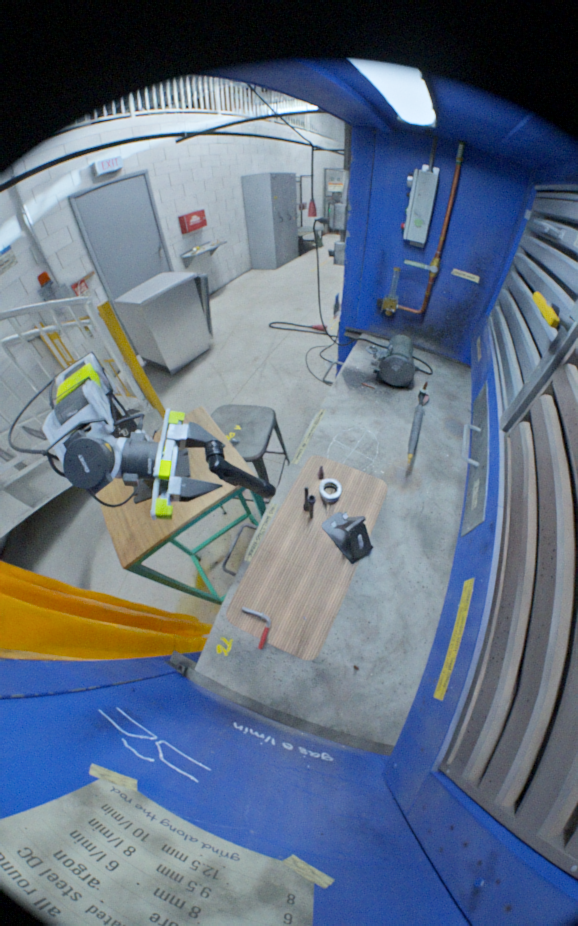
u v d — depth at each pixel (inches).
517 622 10.84
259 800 8.82
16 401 51.46
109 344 46.54
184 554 63.28
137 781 6.54
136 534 25.37
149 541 25.12
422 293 29.65
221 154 43.36
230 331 97.49
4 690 5.46
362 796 11.46
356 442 31.01
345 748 18.97
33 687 7.25
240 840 5.71
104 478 9.84
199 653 32.38
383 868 5.23
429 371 36.45
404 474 29.54
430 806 8.27
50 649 41.67
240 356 89.90
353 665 22.77
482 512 17.37
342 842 6.90
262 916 2.30
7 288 24.93
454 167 9.54
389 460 30.17
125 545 24.95
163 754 9.33
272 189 74.62
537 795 4.32
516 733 7.27
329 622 23.98
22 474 37.99
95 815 3.67
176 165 35.65
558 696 7.20
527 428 15.09
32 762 3.79
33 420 59.93
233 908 2.38
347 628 23.94
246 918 2.09
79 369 12.06
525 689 8.25
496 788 6.24
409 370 30.30
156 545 25.43
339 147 86.66
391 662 22.79
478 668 12.22
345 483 28.88
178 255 79.46
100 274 53.89
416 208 16.17
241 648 23.25
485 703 10.26
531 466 13.93
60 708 7.63
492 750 8.97
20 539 64.22
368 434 31.47
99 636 55.28
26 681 7.18
